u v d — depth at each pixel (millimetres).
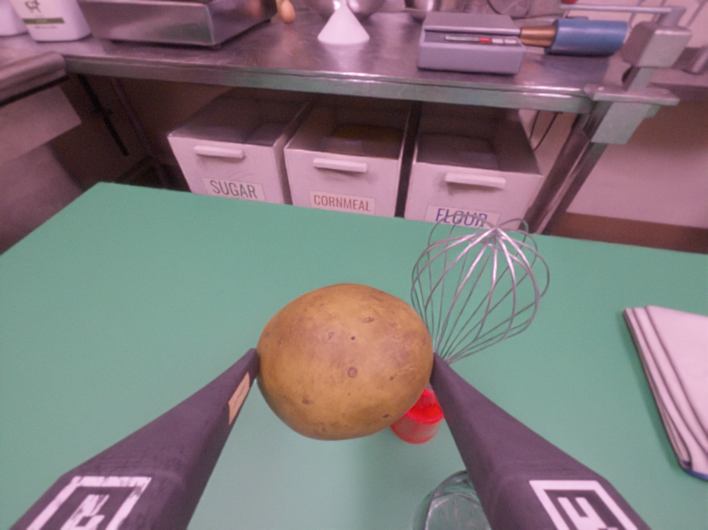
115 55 690
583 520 70
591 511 73
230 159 867
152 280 458
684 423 311
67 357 375
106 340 391
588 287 454
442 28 635
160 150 1735
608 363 375
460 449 107
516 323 412
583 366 372
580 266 483
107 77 1382
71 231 530
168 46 745
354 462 304
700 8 854
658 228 1485
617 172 1343
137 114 1597
